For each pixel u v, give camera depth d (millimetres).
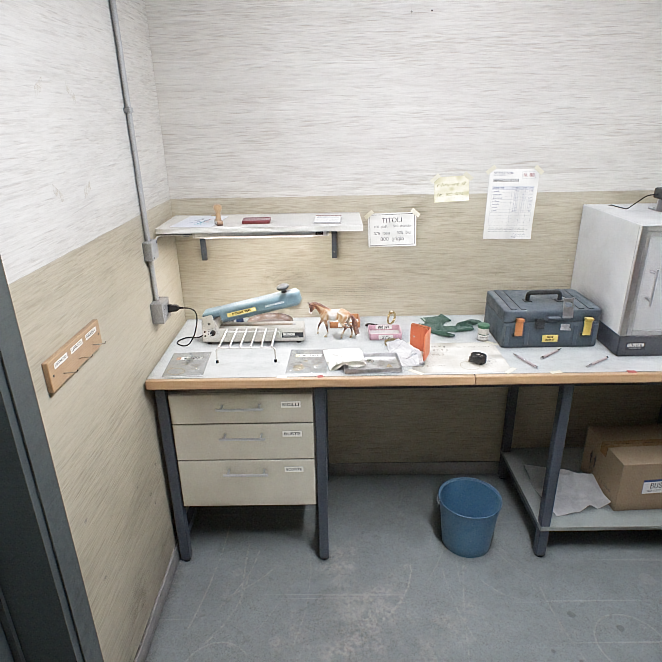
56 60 1371
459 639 1952
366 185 2292
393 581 2198
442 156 2247
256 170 2269
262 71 2127
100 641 1570
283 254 2406
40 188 1286
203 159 2253
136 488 1872
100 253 1612
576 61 2112
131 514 1822
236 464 2119
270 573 2248
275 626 2015
